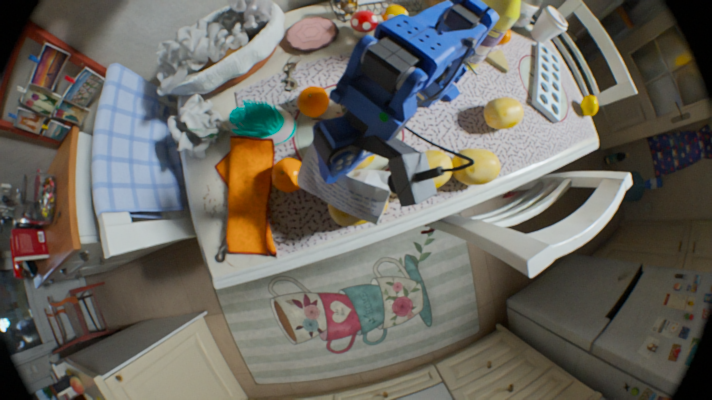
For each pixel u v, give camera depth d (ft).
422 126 1.320
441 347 3.629
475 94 1.333
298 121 1.322
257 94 1.331
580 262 3.013
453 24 0.544
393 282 3.693
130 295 3.663
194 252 3.725
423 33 0.407
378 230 1.308
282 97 1.330
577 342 1.616
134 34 0.828
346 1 1.175
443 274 3.697
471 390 2.307
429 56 0.395
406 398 2.674
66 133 0.935
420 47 0.396
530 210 1.305
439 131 1.319
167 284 3.689
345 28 1.359
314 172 1.004
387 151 0.529
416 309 3.668
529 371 2.039
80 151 1.149
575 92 1.348
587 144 1.328
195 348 2.867
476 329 3.642
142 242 0.983
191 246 3.730
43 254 0.799
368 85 0.499
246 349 3.625
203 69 1.197
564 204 3.763
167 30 1.023
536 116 1.330
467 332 3.640
